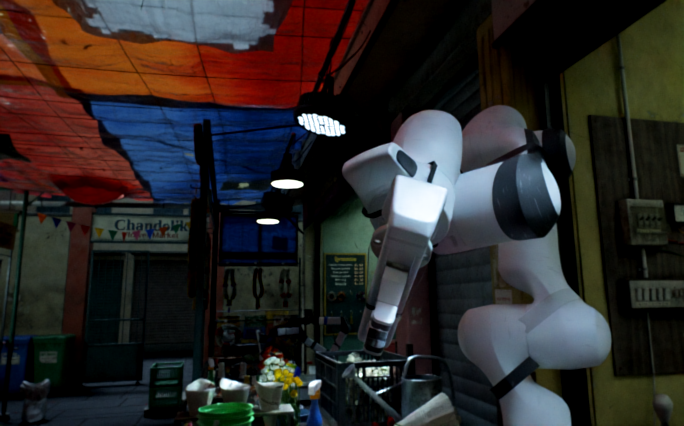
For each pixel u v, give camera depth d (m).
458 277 2.633
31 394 5.778
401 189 0.436
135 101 3.480
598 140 1.948
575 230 1.866
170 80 3.198
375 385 2.253
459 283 2.635
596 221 1.895
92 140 4.395
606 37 1.592
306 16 2.583
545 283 0.888
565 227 1.852
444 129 0.600
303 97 2.335
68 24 2.502
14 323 6.102
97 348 8.380
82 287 8.432
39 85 3.258
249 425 1.628
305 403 2.928
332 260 6.924
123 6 2.254
